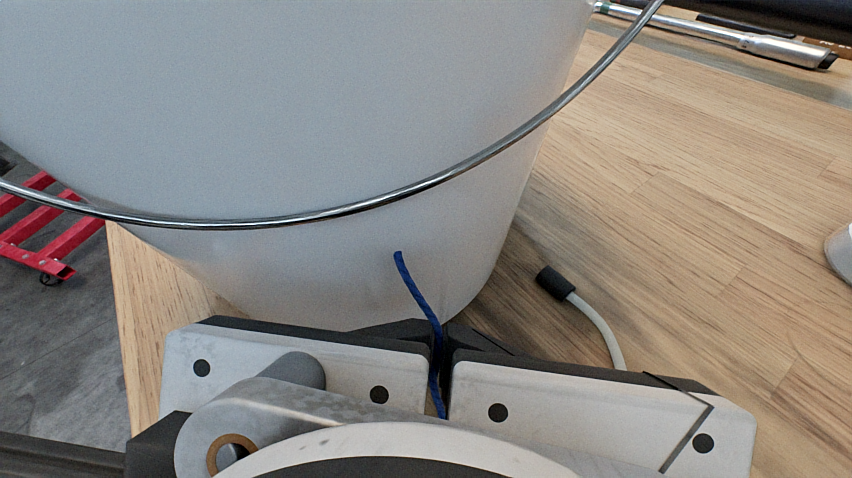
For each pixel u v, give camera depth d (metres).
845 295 0.203
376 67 0.061
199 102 0.059
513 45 0.073
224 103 0.059
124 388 1.072
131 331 0.213
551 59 0.089
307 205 0.084
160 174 0.073
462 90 0.074
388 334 0.096
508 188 0.128
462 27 0.062
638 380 0.052
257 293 0.128
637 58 0.421
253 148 0.068
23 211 1.658
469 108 0.079
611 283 0.217
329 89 0.061
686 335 0.193
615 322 0.200
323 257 0.105
